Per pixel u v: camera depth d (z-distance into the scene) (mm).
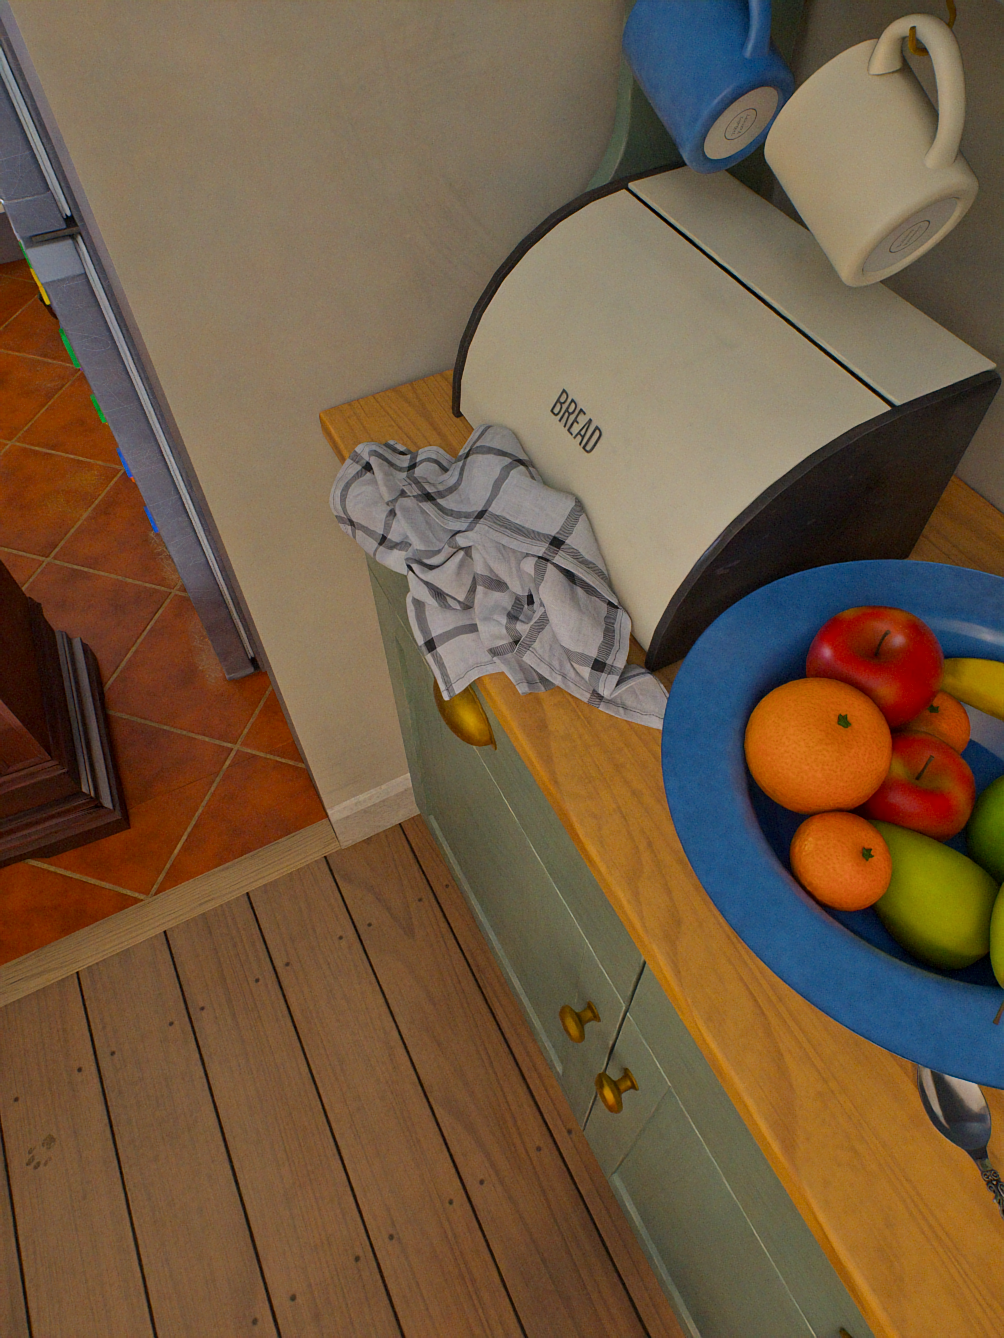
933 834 507
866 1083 480
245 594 977
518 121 735
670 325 625
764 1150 478
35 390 2224
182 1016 1338
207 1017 1336
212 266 704
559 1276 1145
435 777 1189
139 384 1152
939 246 712
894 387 557
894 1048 420
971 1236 441
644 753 600
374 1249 1165
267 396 810
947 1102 473
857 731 478
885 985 437
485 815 963
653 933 528
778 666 558
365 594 1070
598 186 756
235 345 760
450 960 1379
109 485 2024
